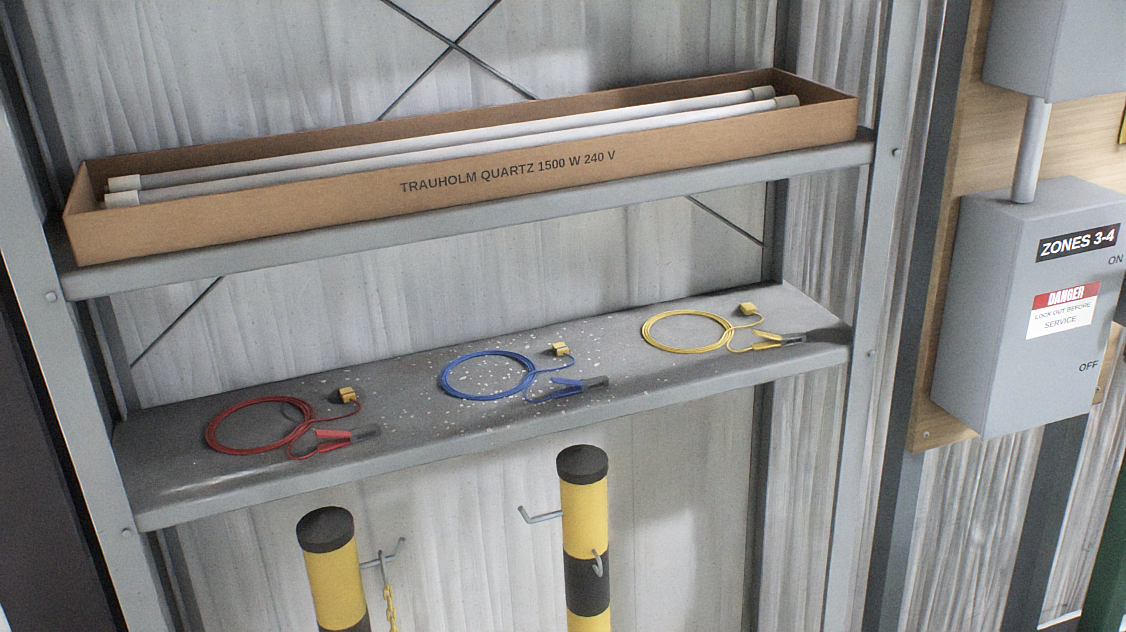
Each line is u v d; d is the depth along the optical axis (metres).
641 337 1.256
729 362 1.186
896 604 1.503
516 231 1.233
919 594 1.859
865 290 1.172
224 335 1.159
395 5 1.063
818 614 1.779
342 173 0.995
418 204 0.949
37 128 0.971
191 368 1.162
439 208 0.959
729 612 1.688
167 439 1.092
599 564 1.188
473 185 0.961
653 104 1.153
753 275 1.394
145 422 1.127
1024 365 1.183
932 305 1.238
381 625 1.432
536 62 1.148
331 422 1.107
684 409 1.456
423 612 1.449
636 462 1.472
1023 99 1.143
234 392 1.179
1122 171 1.249
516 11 1.114
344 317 1.202
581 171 0.995
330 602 1.103
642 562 1.567
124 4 0.977
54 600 1.014
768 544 1.648
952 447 1.705
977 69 1.101
